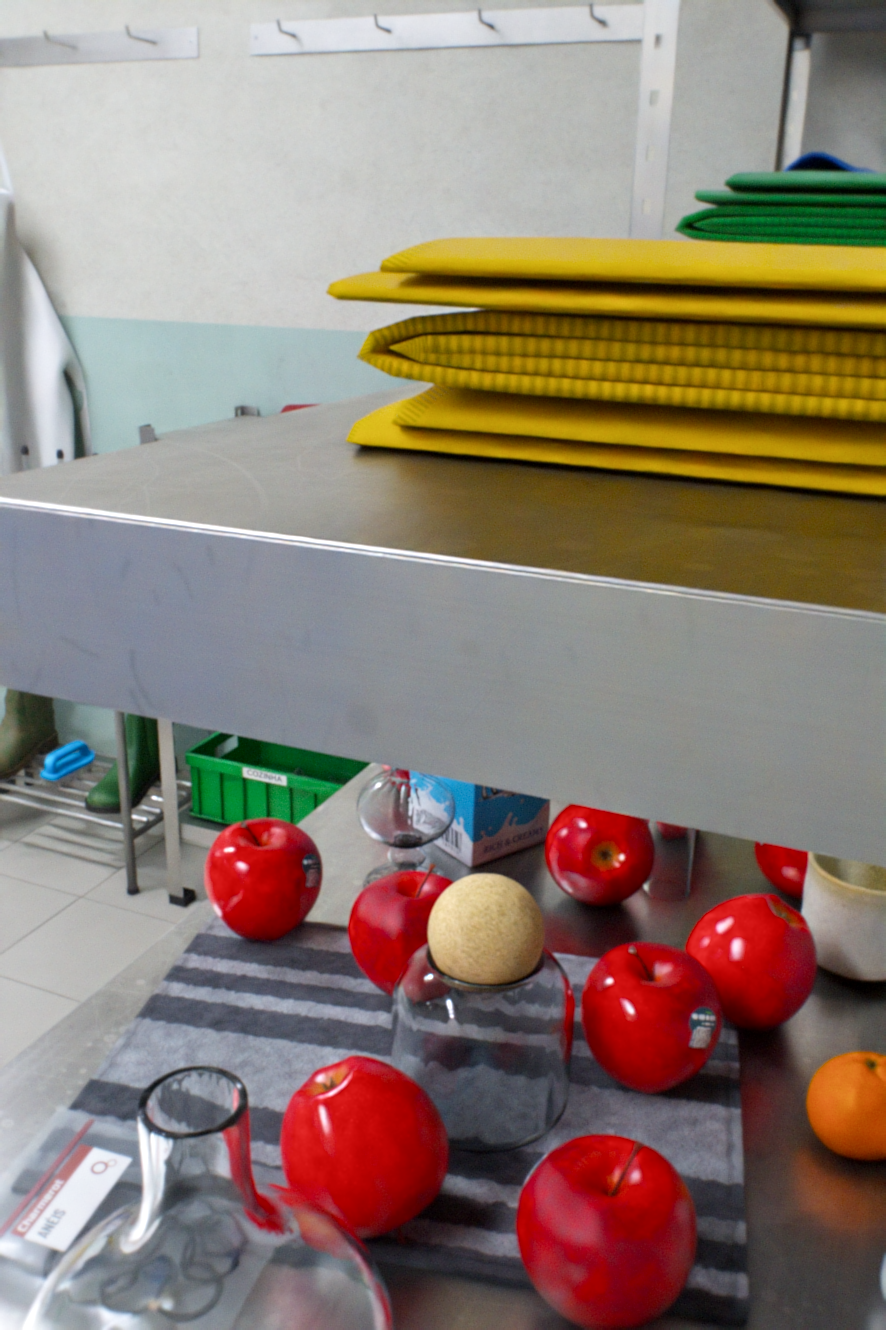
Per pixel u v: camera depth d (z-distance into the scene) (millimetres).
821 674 132
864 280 170
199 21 2302
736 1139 639
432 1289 548
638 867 830
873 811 135
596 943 825
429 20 2125
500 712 150
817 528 166
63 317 2640
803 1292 550
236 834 799
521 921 606
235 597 160
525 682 147
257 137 2328
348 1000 749
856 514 175
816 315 173
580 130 2086
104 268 2559
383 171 2249
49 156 2527
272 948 802
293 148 2306
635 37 1999
